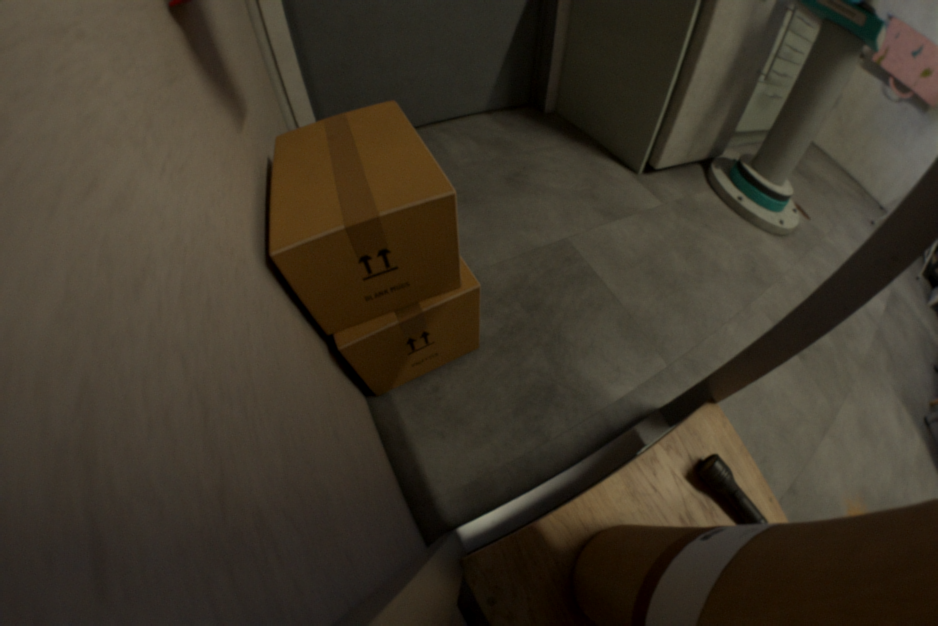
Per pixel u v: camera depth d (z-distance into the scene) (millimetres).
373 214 369
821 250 1009
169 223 164
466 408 696
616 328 799
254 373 235
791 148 844
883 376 691
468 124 1326
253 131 464
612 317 816
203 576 87
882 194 1320
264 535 147
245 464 167
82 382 70
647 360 753
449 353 713
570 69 1185
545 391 716
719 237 994
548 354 762
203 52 257
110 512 61
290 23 720
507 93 1349
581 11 951
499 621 335
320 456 299
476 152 1198
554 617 336
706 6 590
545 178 1113
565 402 702
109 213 103
